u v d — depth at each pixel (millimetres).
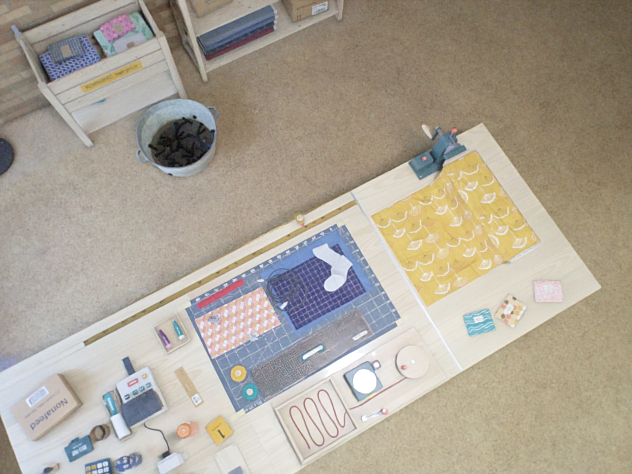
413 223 2732
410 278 2647
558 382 3410
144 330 2548
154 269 3577
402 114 3958
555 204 3770
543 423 3334
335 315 2583
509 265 2677
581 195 3794
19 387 2461
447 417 3334
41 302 3497
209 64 3914
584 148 3904
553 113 3985
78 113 3755
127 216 3683
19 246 3606
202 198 3733
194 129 3882
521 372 3423
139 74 3450
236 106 3952
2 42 3271
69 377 2478
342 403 2449
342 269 2646
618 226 3730
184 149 3773
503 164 2840
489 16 4232
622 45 4174
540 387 3398
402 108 3973
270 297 2603
